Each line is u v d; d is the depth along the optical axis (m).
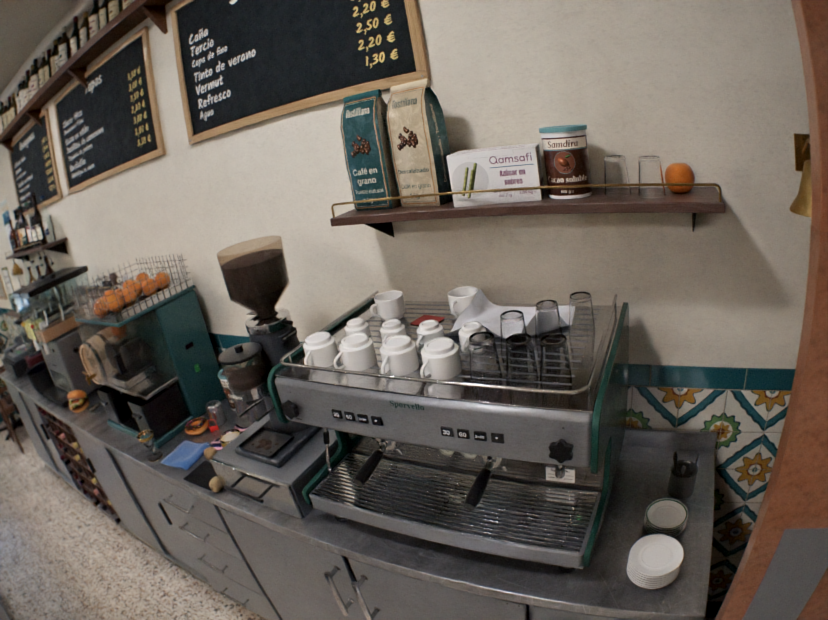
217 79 1.529
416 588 1.116
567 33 1.037
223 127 1.583
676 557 0.883
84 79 1.881
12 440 3.563
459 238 1.381
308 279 1.685
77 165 2.163
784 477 0.474
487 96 1.190
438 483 1.213
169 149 1.778
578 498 1.065
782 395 1.102
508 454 0.908
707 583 0.839
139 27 1.622
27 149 2.462
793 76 0.818
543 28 1.057
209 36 1.474
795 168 0.898
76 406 2.065
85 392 2.138
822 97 0.325
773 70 0.839
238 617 1.885
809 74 0.332
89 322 1.709
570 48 1.050
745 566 0.540
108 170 2.024
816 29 0.299
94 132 1.988
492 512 1.081
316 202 1.549
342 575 1.249
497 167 1.087
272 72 1.423
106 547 2.318
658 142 1.047
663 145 1.044
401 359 1.036
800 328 1.023
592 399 0.841
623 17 0.960
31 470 3.114
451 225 1.377
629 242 1.173
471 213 1.119
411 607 1.170
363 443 1.363
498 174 1.093
